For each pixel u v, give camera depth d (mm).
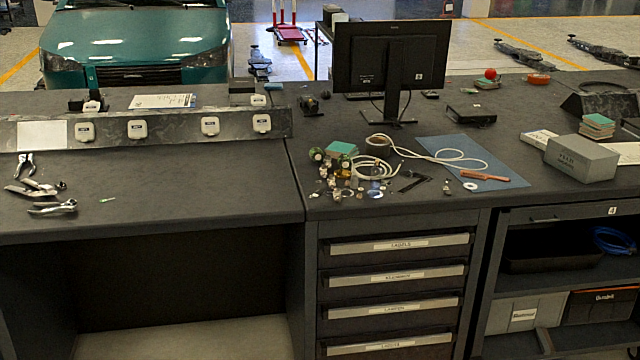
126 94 2845
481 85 3002
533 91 2983
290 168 2073
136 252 2502
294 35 8221
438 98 2852
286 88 2973
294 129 2432
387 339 2157
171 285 2619
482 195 1897
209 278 2638
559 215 2011
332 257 1924
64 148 2202
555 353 2371
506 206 1922
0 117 2226
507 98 2867
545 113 2665
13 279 1894
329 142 2304
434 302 2051
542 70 6941
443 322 2165
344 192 1904
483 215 1935
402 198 1870
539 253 2397
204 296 2682
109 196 1856
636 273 2283
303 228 1875
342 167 2051
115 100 2756
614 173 2017
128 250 2490
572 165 2025
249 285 2698
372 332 2125
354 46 2387
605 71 3371
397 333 2151
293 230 2189
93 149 2207
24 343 1953
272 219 1781
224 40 4988
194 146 2247
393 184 1963
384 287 2029
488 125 2508
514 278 2241
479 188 1938
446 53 2502
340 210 1810
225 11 5508
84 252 2456
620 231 2509
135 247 2489
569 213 2016
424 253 1986
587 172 1964
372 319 2093
